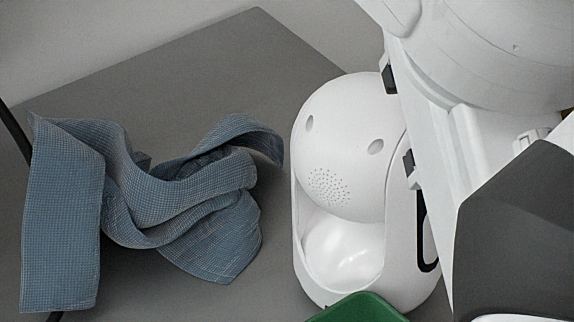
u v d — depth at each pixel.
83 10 0.877
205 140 0.754
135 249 0.758
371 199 0.643
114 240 0.735
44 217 0.710
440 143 0.493
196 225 0.761
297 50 0.900
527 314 0.289
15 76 0.874
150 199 0.722
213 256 0.745
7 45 0.857
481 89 0.418
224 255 0.744
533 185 0.297
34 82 0.885
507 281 0.292
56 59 0.886
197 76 0.883
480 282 0.302
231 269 0.739
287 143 0.824
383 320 0.667
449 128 0.478
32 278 0.710
